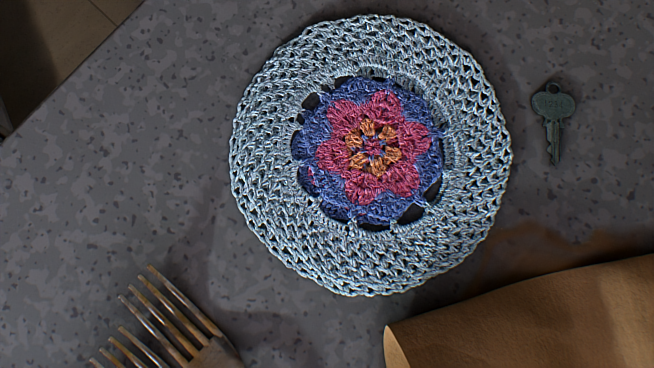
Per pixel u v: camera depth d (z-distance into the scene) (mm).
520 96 543
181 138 534
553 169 534
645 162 536
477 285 518
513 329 496
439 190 530
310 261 516
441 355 483
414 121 535
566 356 506
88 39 1480
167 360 506
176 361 506
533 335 498
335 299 515
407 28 546
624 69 548
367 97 536
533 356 493
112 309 512
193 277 517
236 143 531
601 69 548
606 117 541
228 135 535
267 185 527
